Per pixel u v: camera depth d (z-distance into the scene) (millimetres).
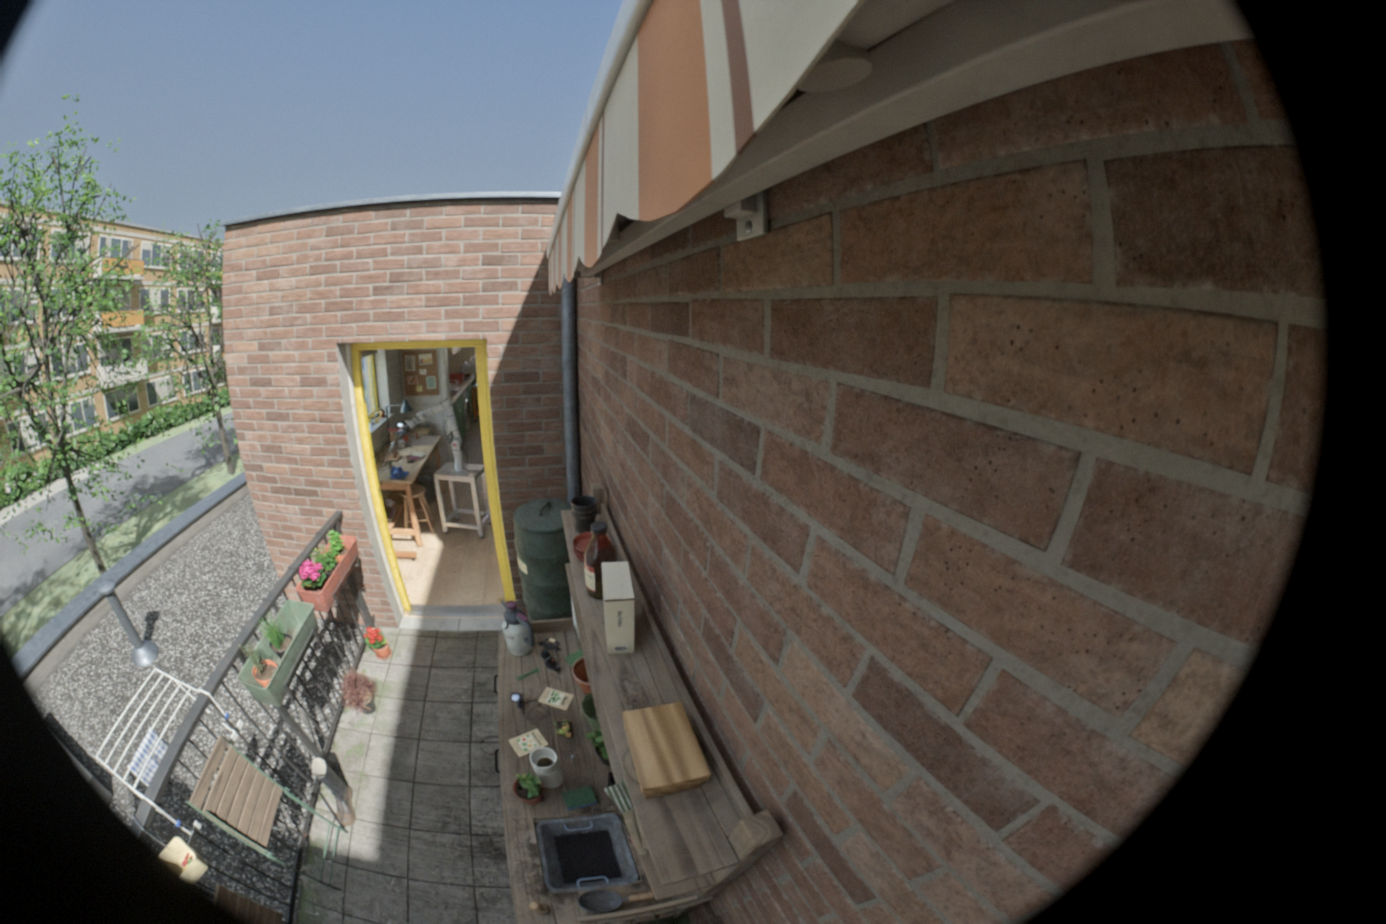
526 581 1961
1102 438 99
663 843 271
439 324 2089
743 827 247
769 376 423
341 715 1228
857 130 202
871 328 275
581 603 915
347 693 1255
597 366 1575
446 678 1790
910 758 150
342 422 1978
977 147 162
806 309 355
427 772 1059
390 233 1957
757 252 434
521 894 286
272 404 1831
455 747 1279
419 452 3811
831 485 317
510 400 2233
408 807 799
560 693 1121
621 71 250
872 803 154
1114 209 85
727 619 496
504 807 593
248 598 1832
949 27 106
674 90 153
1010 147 139
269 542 1847
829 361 326
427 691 1643
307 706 1176
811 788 237
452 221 2045
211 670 984
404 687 1621
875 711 206
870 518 266
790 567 369
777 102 85
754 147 298
